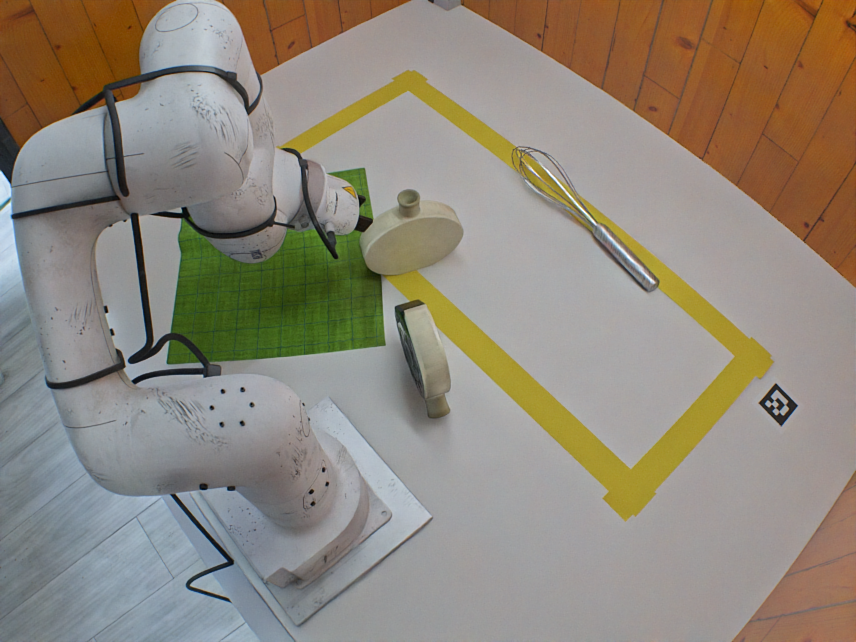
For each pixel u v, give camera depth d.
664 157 0.896
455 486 0.664
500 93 0.972
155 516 1.442
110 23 0.755
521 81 0.987
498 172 0.885
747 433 0.677
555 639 0.578
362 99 0.974
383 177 0.886
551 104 0.957
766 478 0.648
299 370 0.739
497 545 0.631
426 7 1.109
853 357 0.718
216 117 0.352
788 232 0.822
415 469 0.675
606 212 0.844
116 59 0.805
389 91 0.981
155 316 0.783
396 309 0.676
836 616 0.400
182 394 0.410
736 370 0.718
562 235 0.825
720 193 0.860
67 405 0.379
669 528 0.629
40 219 0.349
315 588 0.604
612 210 0.845
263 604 0.607
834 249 0.772
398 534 0.630
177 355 0.752
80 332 0.384
